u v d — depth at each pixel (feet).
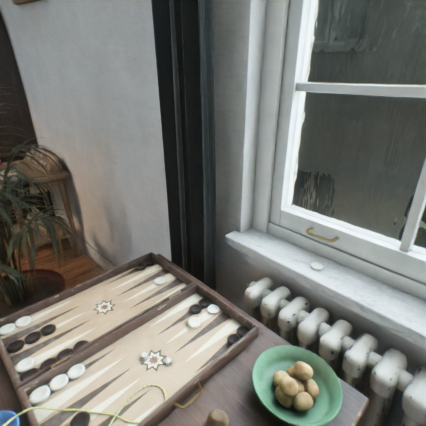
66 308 2.898
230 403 2.133
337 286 2.734
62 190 6.936
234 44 2.900
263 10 2.789
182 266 4.004
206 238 3.334
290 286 3.255
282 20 2.726
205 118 2.822
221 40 2.992
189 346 2.506
